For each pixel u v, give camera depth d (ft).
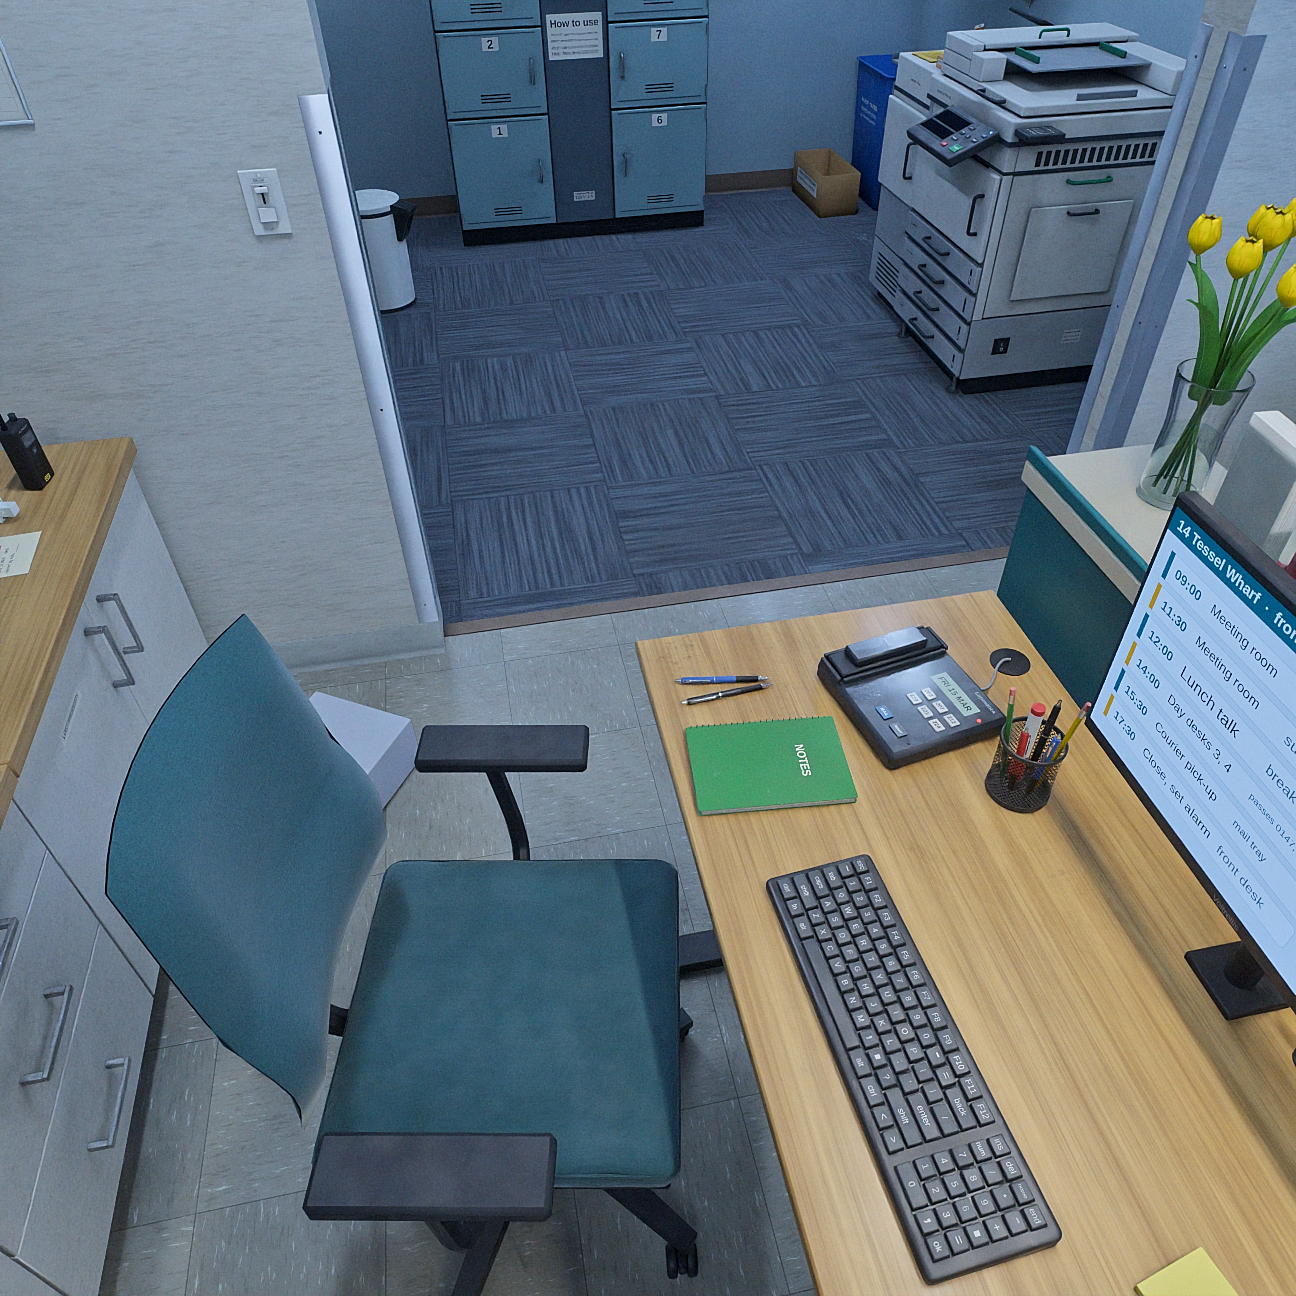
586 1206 5.250
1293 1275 2.895
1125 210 10.544
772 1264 5.037
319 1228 5.188
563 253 15.389
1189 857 3.326
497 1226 4.853
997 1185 3.033
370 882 6.788
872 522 9.890
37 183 5.653
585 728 4.786
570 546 9.656
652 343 12.981
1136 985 3.581
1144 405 8.328
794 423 11.377
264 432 6.920
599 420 11.488
